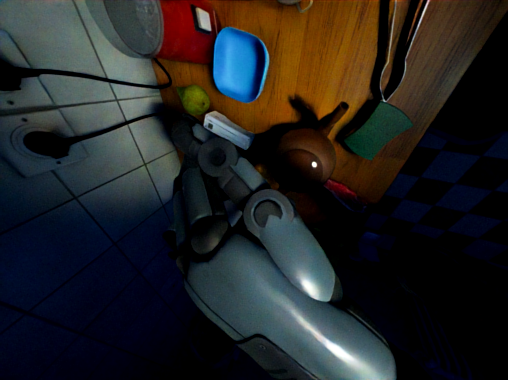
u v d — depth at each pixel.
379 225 1.431
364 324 0.067
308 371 0.060
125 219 0.404
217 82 0.311
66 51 0.251
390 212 1.328
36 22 0.221
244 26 0.281
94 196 0.331
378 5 0.221
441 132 0.757
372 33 0.237
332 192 0.395
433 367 1.076
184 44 0.236
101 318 0.405
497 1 0.191
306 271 0.063
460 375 1.071
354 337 0.061
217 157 0.071
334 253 0.483
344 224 0.449
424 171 1.085
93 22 0.271
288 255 0.064
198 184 0.080
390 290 1.604
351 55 0.257
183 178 0.086
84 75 0.250
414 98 0.261
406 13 0.217
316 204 0.443
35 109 0.237
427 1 0.195
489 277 0.233
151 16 0.234
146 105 0.386
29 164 0.238
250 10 0.267
